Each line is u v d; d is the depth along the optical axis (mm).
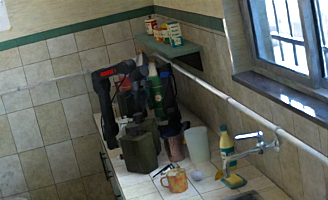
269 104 2123
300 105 1848
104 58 3958
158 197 2386
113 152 3094
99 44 3932
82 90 3969
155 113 3502
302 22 1865
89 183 4111
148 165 2656
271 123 1985
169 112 2933
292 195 2109
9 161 3955
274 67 2231
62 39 3871
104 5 3894
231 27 2443
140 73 2815
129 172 2748
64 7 3839
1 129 3900
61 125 3985
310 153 1658
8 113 3891
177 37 2998
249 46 2440
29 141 3959
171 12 3413
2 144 3922
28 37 3817
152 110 3779
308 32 1856
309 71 1911
